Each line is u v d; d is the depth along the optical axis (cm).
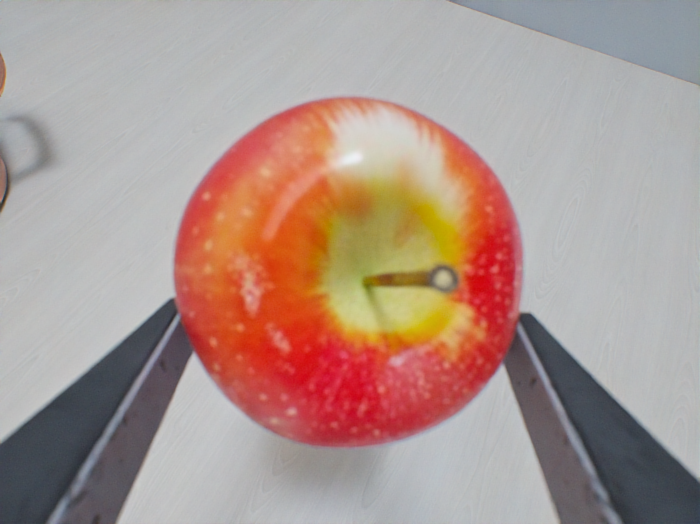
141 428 8.2
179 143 46.0
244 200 7.4
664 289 40.0
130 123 47.2
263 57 55.0
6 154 43.7
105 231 39.5
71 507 6.3
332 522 28.6
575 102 54.0
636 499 6.4
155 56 53.7
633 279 40.3
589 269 40.6
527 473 30.9
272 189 7.3
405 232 8.3
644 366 35.8
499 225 8.0
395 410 8.1
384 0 64.2
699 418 33.8
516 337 9.9
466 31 61.1
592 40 59.6
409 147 7.6
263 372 7.7
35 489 6.3
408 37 59.4
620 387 34.7
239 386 8.0
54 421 7.3
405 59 56.6
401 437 8.6
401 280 6.8
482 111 52.0
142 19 57.7
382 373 7.9
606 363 35.7
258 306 7.4
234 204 7.5
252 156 7.8
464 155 8.2
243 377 7.8
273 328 7.5
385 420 8.1
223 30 57.5
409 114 8.3
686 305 39.2
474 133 49.8
